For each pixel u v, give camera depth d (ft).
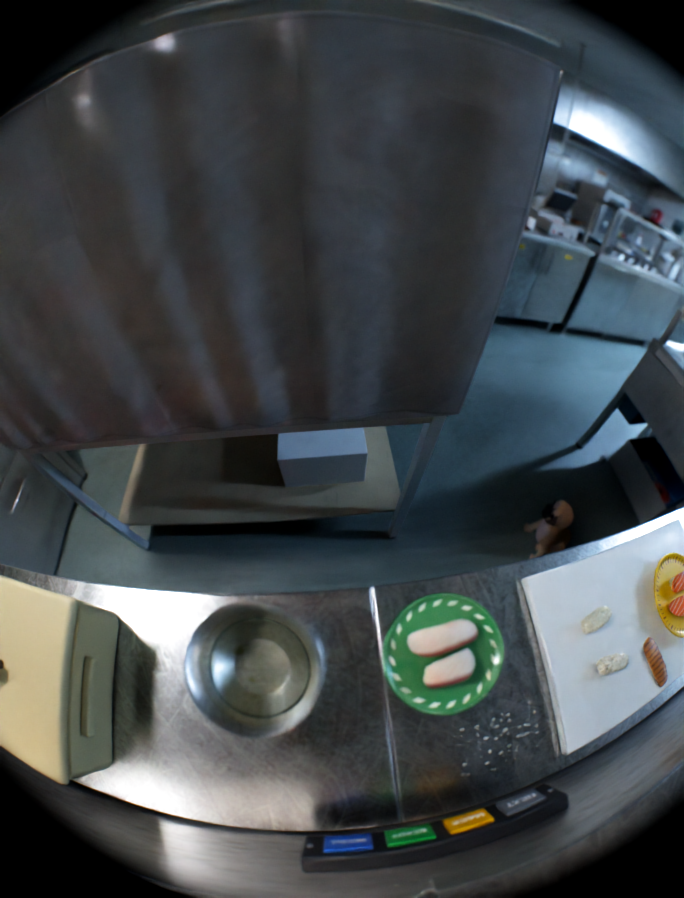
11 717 0.384
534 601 1.113
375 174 0.887
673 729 0.504
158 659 0.930
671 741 0.443
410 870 0.327
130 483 3.603
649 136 5.265
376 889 0.248
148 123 0.573
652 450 4.743
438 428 2.255
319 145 0.772
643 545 1.240
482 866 0.274
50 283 0.880
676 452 3.054
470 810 0.604
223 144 0.716
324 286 1.228
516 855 0.278
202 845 0.381
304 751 0.780
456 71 0.565
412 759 0.768
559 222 5.967
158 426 1.733
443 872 0.294
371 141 0.784
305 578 3.757
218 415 1.742
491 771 0.708
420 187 0.939
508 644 1.045
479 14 2.553
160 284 1.063
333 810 0.624
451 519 4.353
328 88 0.610
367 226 1.049
